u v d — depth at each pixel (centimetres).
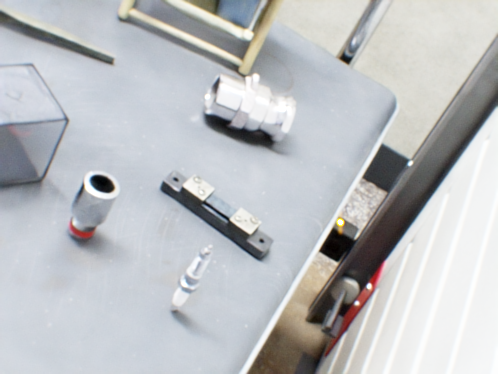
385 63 211.2
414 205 173.7
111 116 119.9
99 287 102.1
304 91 138.5
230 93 123.3
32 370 92.6
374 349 141.5
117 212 109.9
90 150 114.7
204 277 108.7
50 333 96.1
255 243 113.1
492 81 159.4
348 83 144.1
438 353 107.2
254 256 113.8
